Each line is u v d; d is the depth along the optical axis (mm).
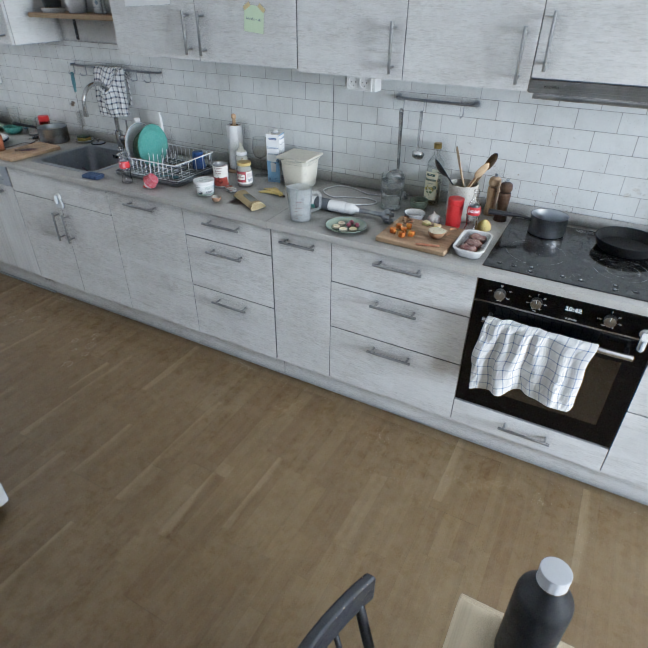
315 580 1823
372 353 2255
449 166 2318
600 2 1544
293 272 2307
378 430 2432
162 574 1839
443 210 2316
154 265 2751
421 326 2115
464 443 2366
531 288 1782
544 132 2070
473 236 2006
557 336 1792
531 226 2078
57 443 2355
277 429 2434
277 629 1685
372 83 2113
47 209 2972
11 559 1884
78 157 3147
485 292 1905
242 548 1924
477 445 2356
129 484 2166
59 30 3024
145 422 2469
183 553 1906
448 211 2121
